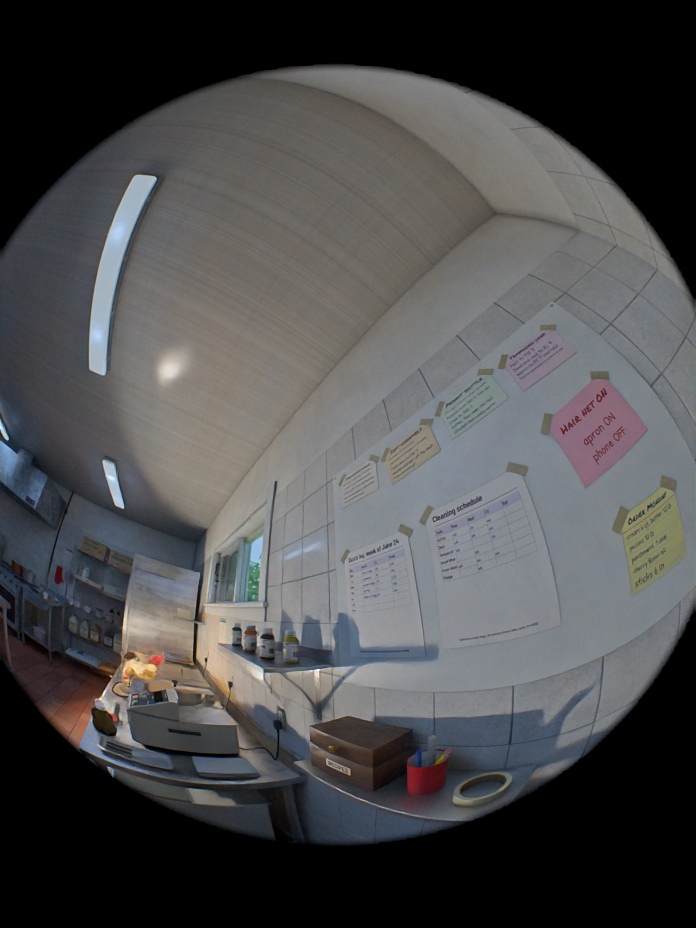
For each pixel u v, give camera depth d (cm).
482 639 26.8
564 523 24.4
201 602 205.6
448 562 39.1
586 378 25.4
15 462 113.6
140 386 120.9
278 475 130.6
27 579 92.4
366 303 97.5
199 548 323.1
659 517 9.4
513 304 42.7
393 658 37.6
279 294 92.3
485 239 55.5
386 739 20.4
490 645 25.2
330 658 50.2
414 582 43.0
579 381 26.7
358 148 37.4
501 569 30.4
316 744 23.5
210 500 236.1
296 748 37.3
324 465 92.0
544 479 29.7
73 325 72.9
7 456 101.4
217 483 210.1
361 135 31.2
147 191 32.2
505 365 41.9
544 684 13.8
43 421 122.0
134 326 89.8
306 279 87.6
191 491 221.7
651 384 12.7
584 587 17.5
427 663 31.7
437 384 58.6
